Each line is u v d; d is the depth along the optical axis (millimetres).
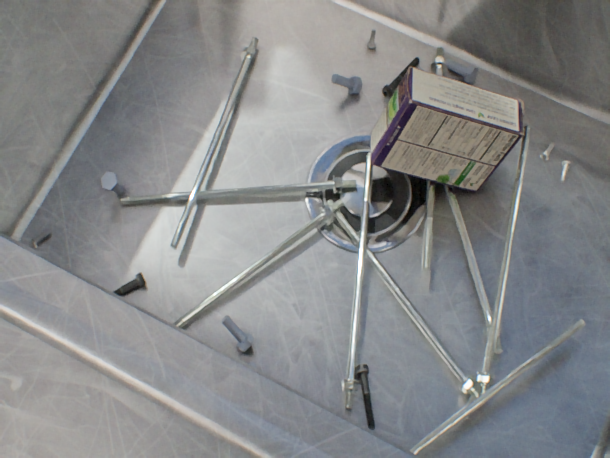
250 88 951
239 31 974
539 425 828
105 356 667
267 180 915
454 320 863
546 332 857
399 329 861
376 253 887
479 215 898
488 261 882
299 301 872
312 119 937
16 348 675
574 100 936
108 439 651
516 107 855
